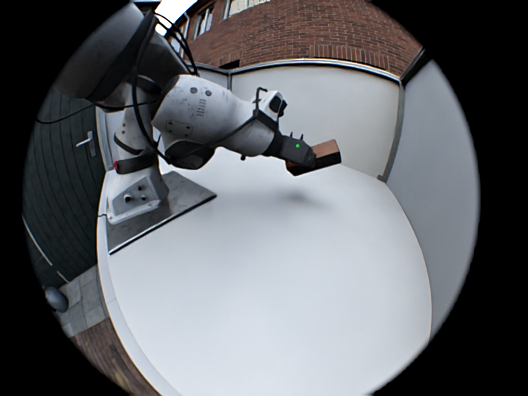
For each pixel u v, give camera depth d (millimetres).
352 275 182
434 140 146
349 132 763
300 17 632
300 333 114
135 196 273
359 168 817
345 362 55
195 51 1945
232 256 226
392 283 140
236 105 151
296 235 277
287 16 698
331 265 208
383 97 462
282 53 1180
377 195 485
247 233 278
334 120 796
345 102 677
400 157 486
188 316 127
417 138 279
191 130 144
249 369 72
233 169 605
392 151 568
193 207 333
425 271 115
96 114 407
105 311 362
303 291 170
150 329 93
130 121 198
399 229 275
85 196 525
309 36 815
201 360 76
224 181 490
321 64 613
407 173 390
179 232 263
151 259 194
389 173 636
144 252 203
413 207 298
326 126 856
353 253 226
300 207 370
